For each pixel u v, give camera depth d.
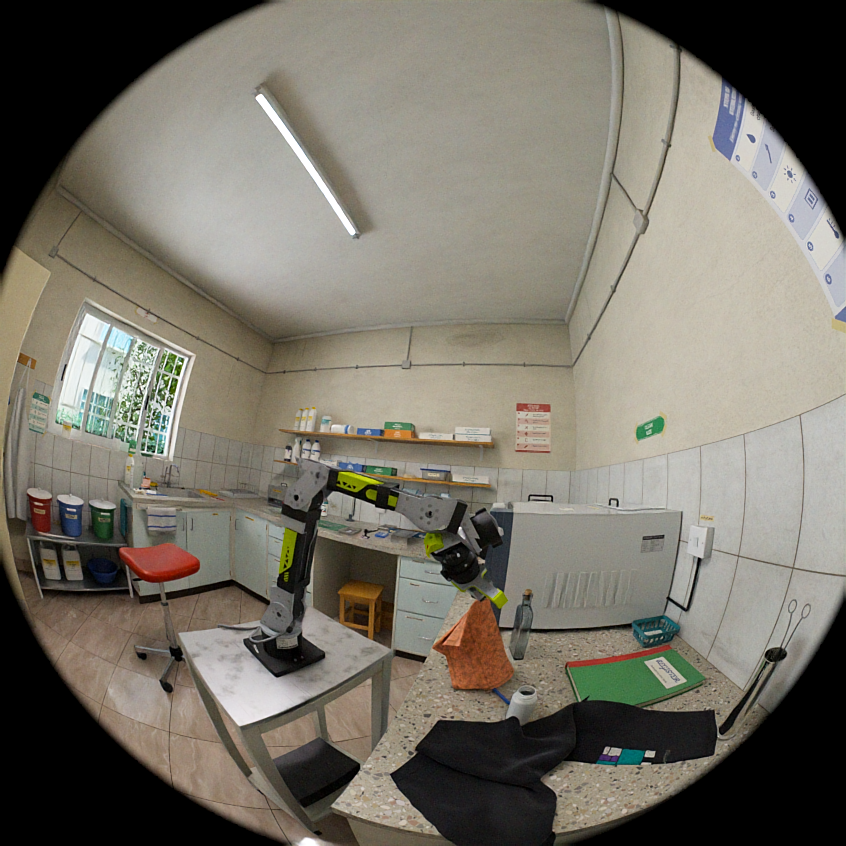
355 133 0.807
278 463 2.730
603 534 0.661
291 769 0.247
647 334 0.888
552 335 2.314
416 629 1.459
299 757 0.319
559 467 2.056
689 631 0.367
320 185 1.063
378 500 0.435
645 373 0.935
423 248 1.670
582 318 1.833
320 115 0.665
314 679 0.349
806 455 0.149
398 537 1.735
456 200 1.246
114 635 0.450
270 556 1.836
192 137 0.498
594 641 0.531
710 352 0.498
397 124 0.770
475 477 2.038
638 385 1.006
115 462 1.233
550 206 1.166
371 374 2.679
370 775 0.143
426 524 0.420
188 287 1.829
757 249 0.207
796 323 0.156
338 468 0.522
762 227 0.157
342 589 1.707
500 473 2.159
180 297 1.768
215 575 1.706
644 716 0.177
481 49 0.324
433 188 1.173
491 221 1.370
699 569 0.439
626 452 1.117
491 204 1.242
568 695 0.330
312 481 0.456
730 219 0.254
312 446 2.477
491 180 1.075
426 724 0.285
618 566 0.622
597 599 0.610
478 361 2.433
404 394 2.538
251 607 1.661
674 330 0.681
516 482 2.110
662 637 0.423
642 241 0.765
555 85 0.435
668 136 0.285
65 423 0.743
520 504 1.026
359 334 2.841
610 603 0.594
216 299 2.179
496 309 2.310
